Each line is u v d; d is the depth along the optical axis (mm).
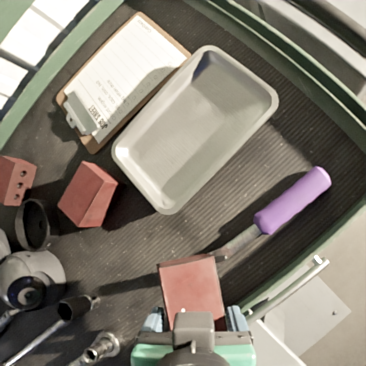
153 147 378
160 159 373
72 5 443
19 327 470
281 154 326
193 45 380
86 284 414
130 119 406
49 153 463
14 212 488
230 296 335
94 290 408
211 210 353
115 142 378
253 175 337
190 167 357
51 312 439
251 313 378
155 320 225
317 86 316
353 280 998
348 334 976
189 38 383
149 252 379
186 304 235
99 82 429
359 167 291
